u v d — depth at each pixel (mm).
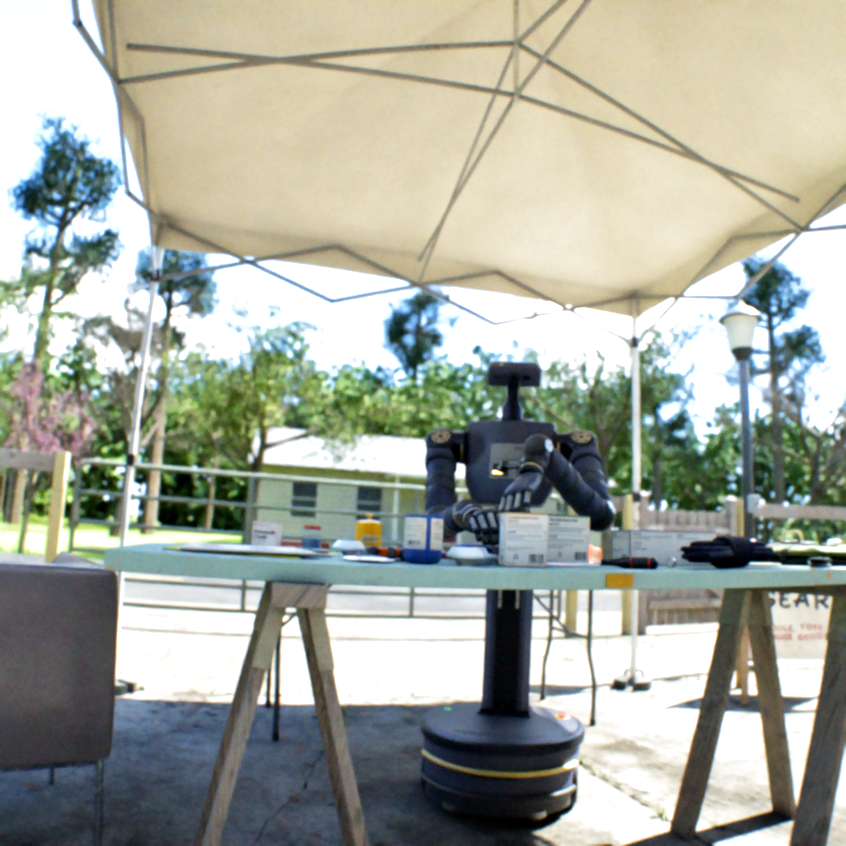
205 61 2267
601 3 2413
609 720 2967
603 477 1918
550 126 3085
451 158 3204
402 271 3742
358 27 2416
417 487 5611
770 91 2358
